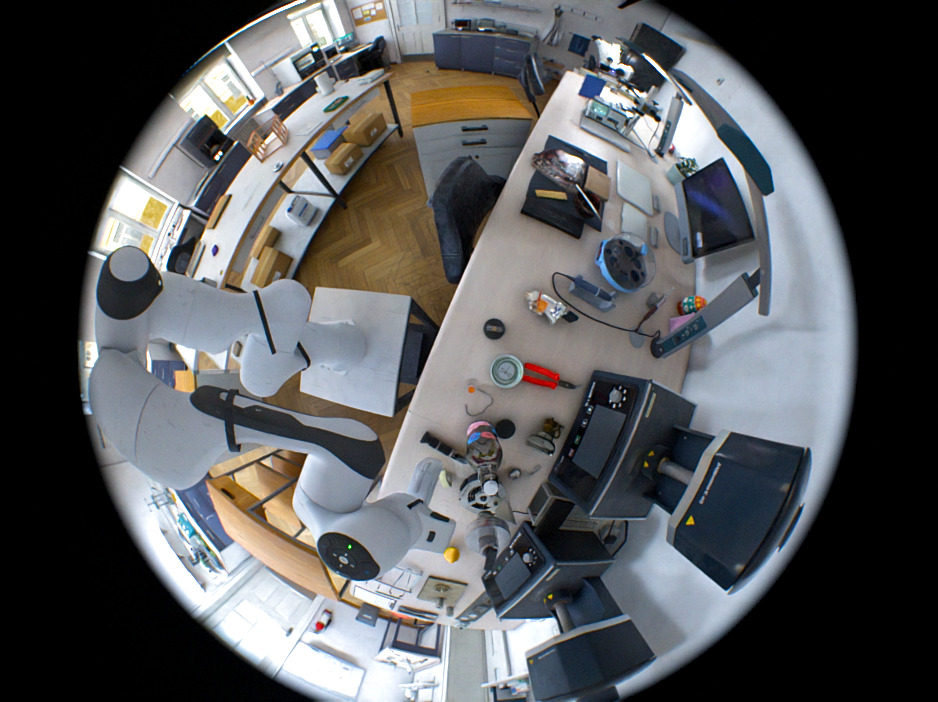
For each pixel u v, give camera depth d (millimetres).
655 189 715
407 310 689
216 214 783
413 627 1279
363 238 1670
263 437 149
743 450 137
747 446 134
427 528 256
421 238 1667
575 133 733
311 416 225
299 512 176
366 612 1192
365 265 1652
